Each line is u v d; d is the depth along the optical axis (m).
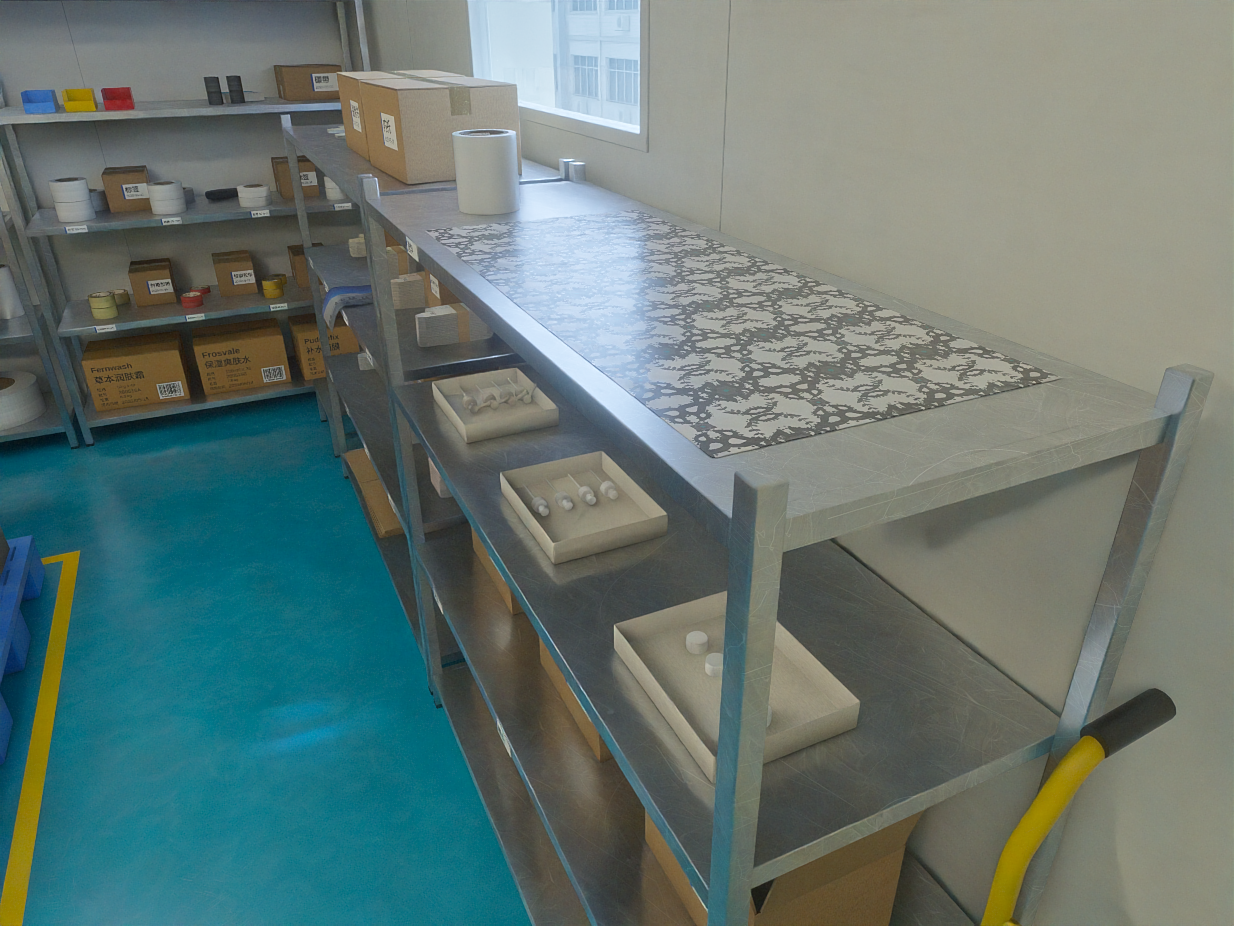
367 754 2.290
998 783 1.208
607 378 0.891
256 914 1.881
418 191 1.902
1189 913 0.971
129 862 1.999
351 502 3.490
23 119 3.368
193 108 3.594
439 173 1.970
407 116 1.888
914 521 1.255
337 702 2.466
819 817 0.911
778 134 1.358
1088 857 1.088
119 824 2.094
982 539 1.141
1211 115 0.781
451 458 1.662
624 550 1.371
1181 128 0.806
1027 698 1.069
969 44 1.001
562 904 1.767
